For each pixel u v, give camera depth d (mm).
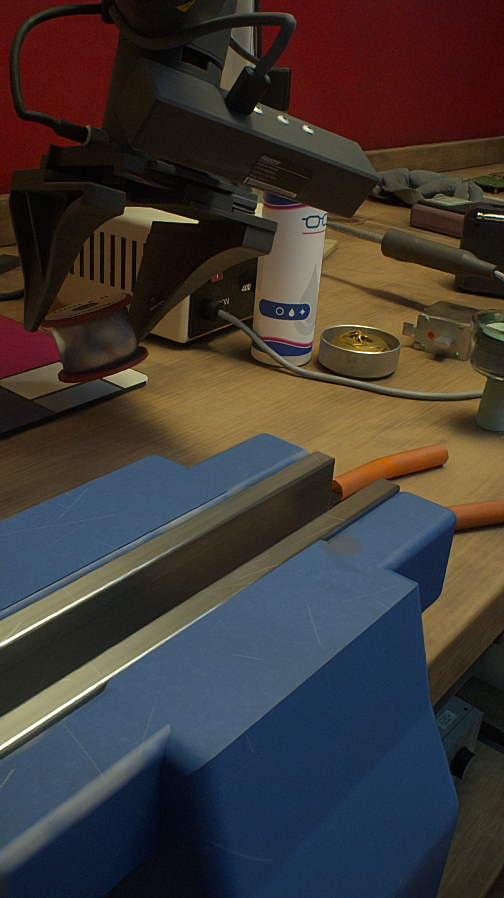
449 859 1062
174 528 204
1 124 856
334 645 171
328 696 167
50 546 194
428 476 507
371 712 180
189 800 145
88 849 137
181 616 175
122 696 154
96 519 205
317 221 599
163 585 198
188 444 520
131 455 503
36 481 468
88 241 673
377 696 181
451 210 1076
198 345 672
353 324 746
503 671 1332
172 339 659
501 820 1121
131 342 493
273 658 166
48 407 544
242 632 172
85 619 180
